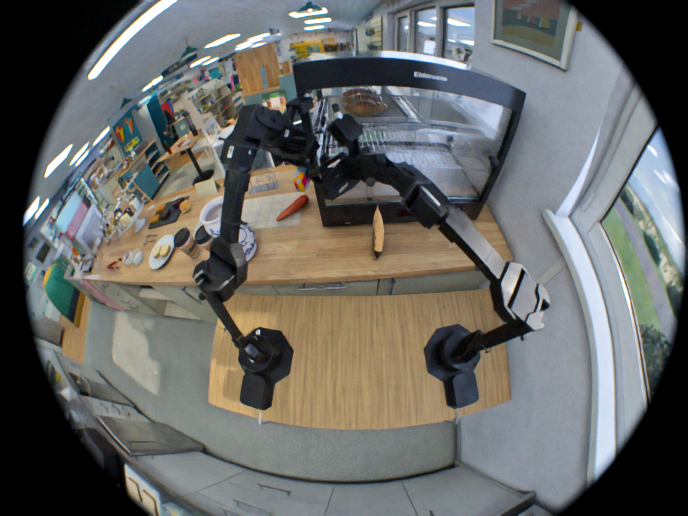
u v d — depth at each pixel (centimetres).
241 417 107.0
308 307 75.4
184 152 346.5
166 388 108.1
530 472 21.3
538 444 28.1
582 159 26.7
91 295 111.5
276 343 67.2
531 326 24.7
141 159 206.4
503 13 19.1
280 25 250.5
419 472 82.4
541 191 48.5
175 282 67.5
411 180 31.3
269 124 30.4
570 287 38.1
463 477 54.9
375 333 69.5
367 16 236.4
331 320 72.6
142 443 30.9
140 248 78.7
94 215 73.3
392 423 52.1
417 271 67.6
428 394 56.6
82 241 58.3
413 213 31.5
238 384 58.8
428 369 60.6
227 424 101.8
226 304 76.0
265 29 249.9
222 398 55.0
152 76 138.7
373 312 73.7
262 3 80.9
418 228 76.5
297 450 96.2
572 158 30.7
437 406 53.9
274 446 96.5
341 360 64.8
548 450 21.2
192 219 86.2
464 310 71.8
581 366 26.2
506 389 52.7
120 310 144.6
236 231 35.5
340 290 85.7
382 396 57.6
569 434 16.8
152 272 69.7
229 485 43.5
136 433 35.7
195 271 34.3
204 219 53.7
